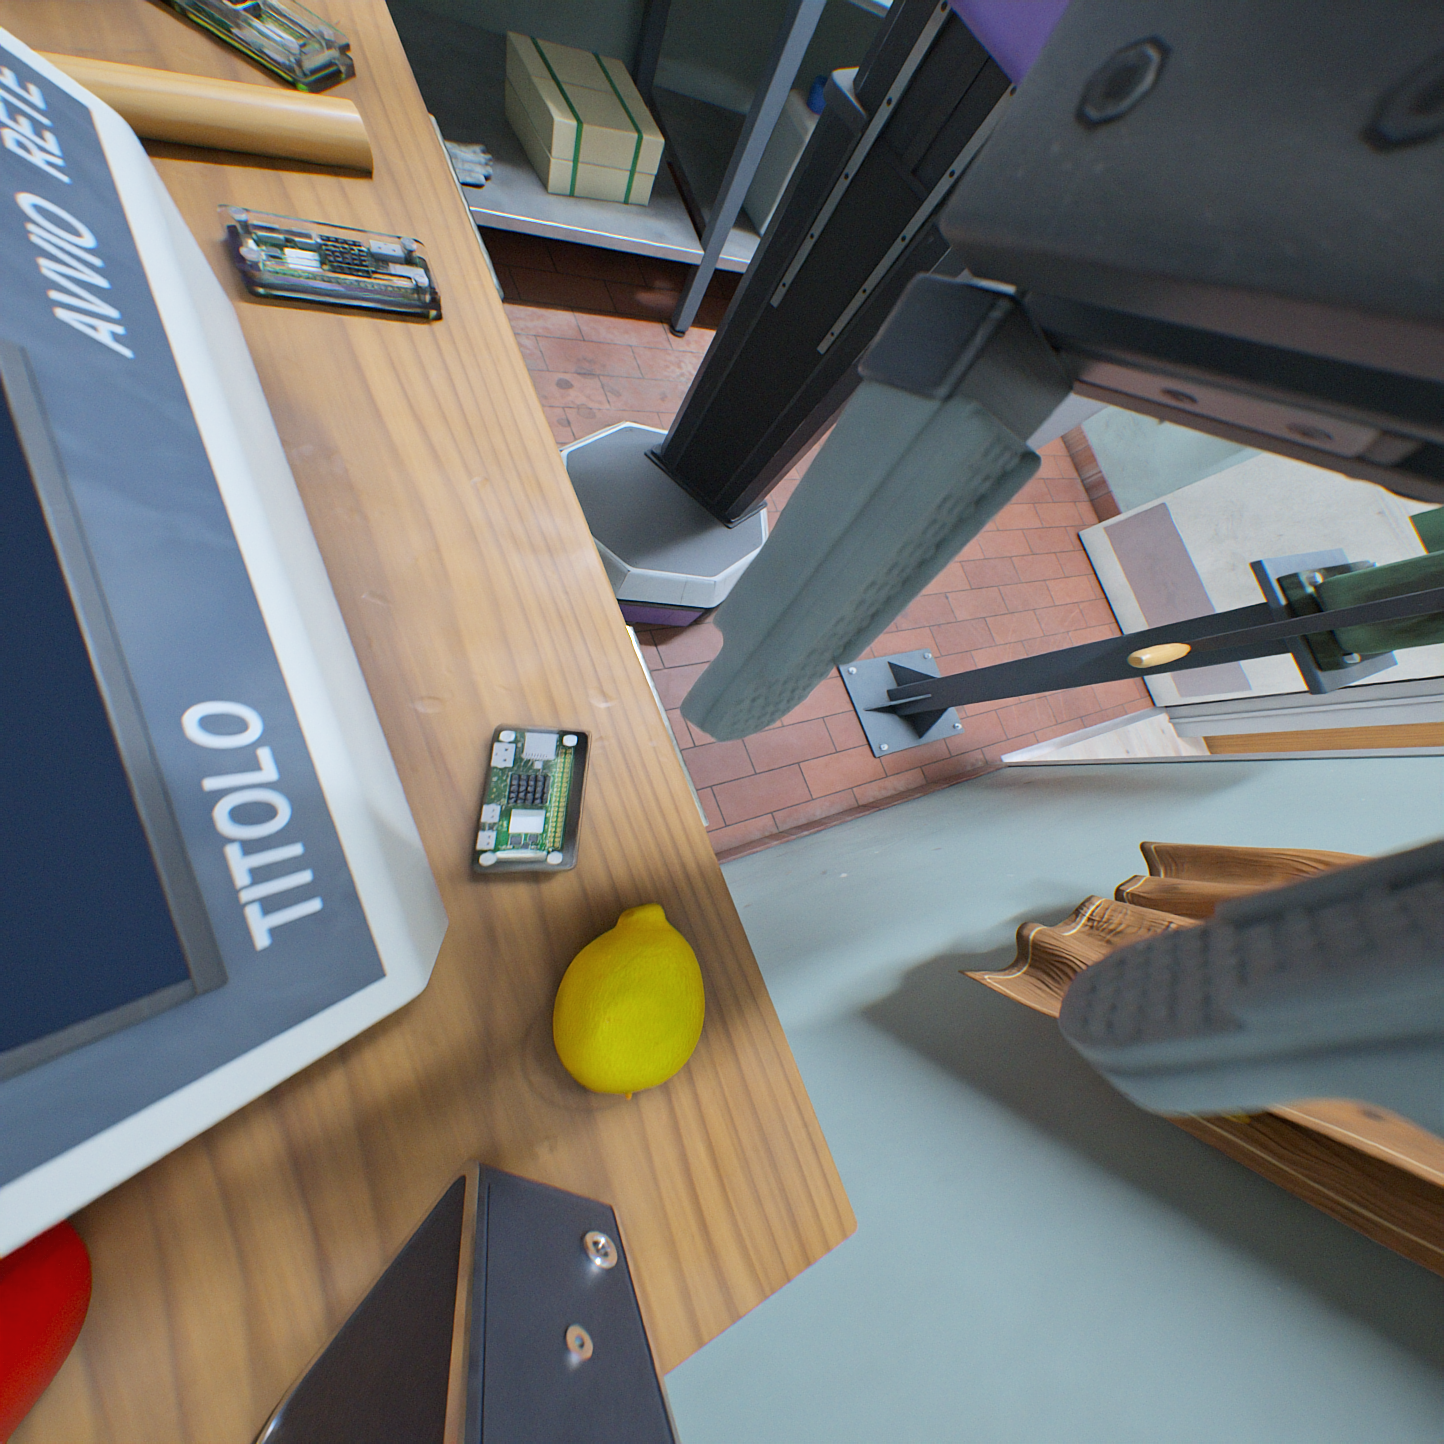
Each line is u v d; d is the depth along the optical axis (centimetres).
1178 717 183.9
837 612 7.1
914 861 82.1
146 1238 14.3
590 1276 14.4
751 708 9.4
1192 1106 5.7
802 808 124.1
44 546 8.7
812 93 100.8
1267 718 163.3
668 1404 12.1
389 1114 16.7
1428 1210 19.0
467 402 22.5
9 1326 11.7
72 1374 13.3
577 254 132.8
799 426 75.8
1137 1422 18.2
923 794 128.9
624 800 21.5
